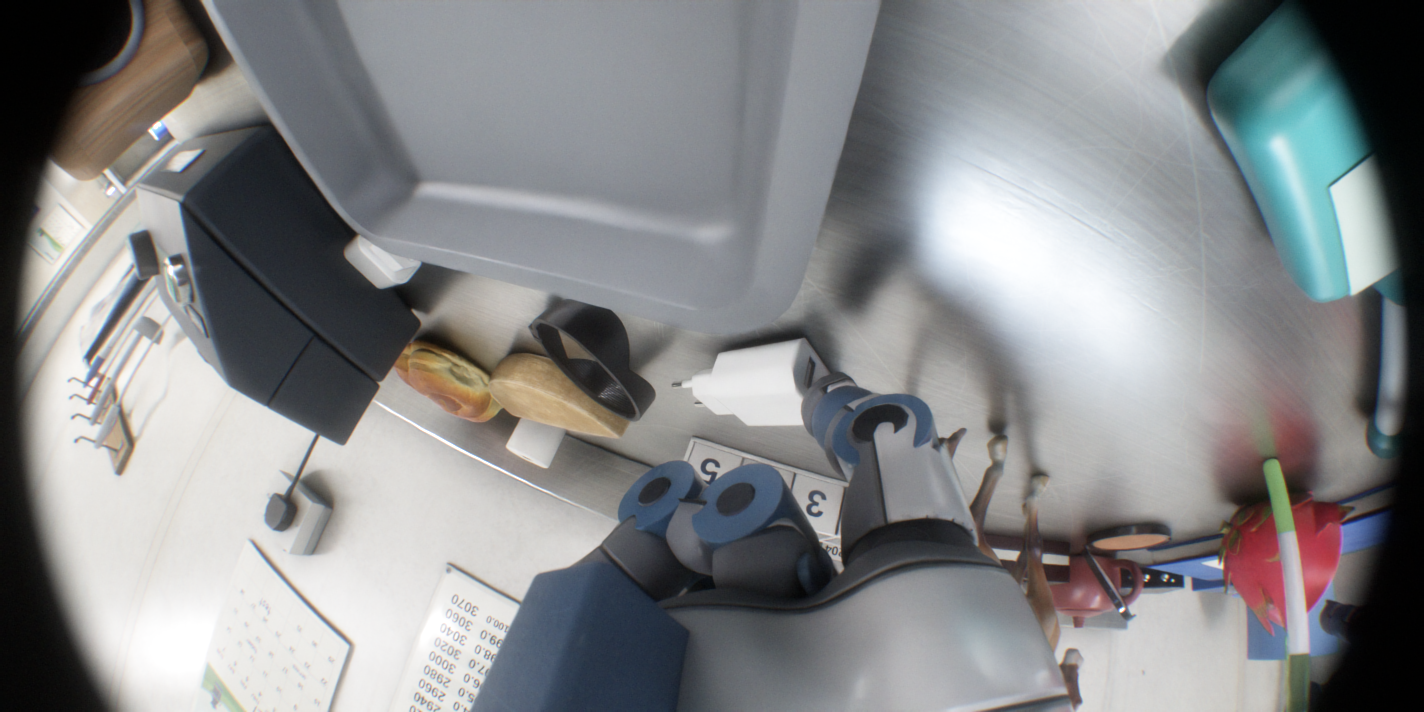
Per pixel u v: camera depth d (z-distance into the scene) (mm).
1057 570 252
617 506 419
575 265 111
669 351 190
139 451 329
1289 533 57
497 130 97
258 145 102
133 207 665
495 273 120
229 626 256
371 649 314
